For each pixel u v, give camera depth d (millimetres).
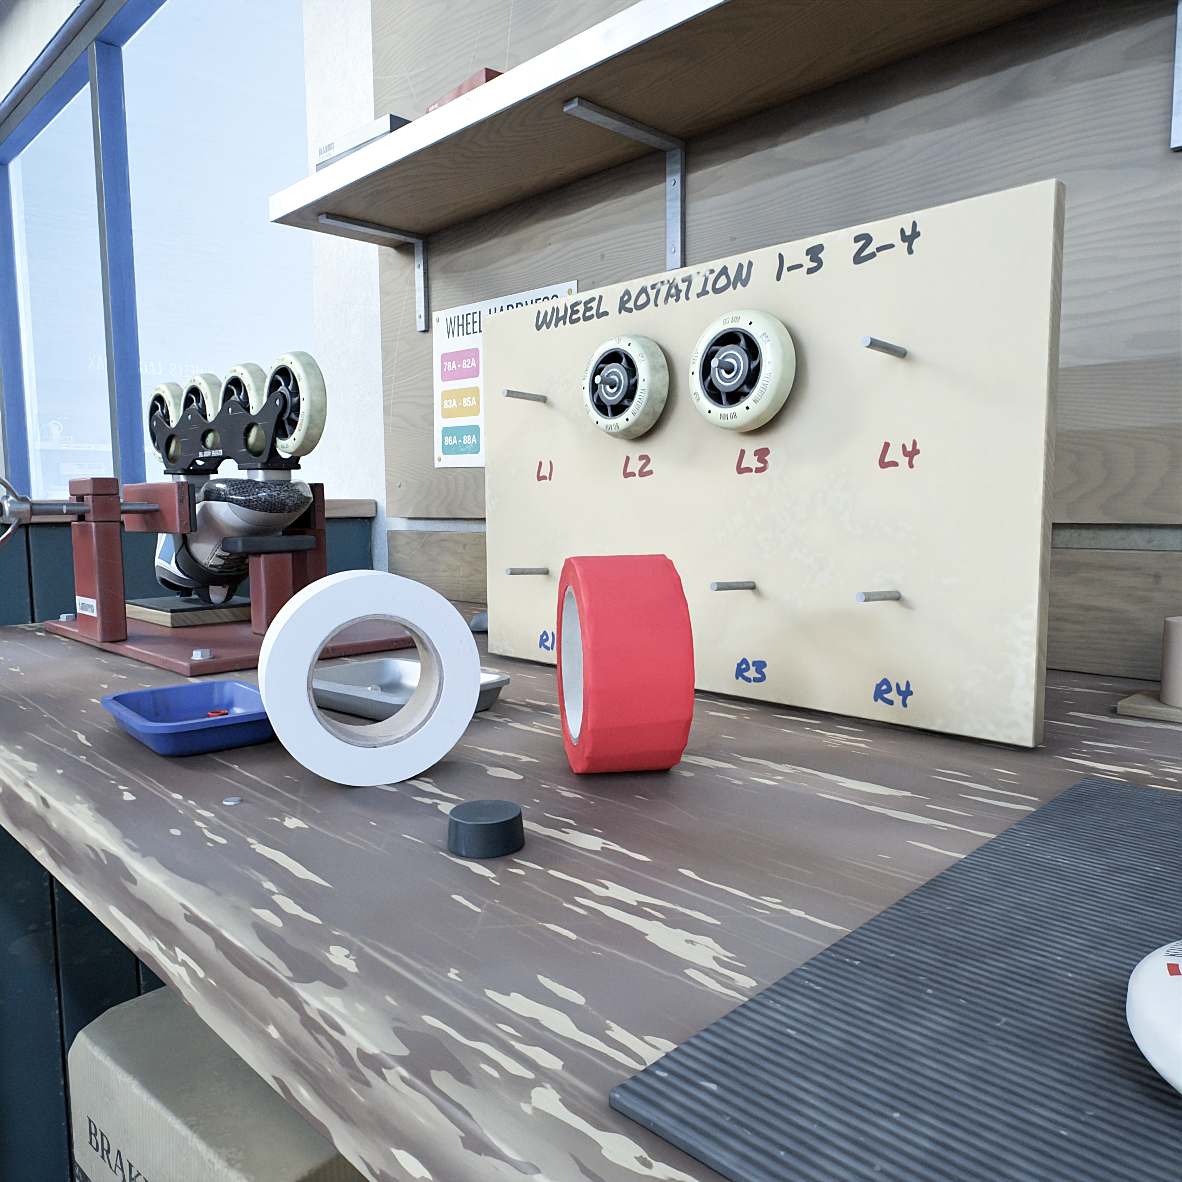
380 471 1507
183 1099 900
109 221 2444
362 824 407
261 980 285
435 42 1280
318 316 1610
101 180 2434
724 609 649
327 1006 259
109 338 2483
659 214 1021
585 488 739
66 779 478
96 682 742
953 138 786
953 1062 224
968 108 776
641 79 844
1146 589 709
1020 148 749
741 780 467
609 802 434
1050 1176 186
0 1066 1206
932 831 393
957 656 532
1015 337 496
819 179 879
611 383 668
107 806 434
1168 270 682
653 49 788
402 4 1327
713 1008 257
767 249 602
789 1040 234
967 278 512
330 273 1571
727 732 564
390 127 1134
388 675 705
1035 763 493
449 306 1303
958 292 516
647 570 459
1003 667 514
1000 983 261
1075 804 414
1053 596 757
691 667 437
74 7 2361
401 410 1408
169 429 1040
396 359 1407
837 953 279
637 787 457
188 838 392
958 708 534
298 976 276
